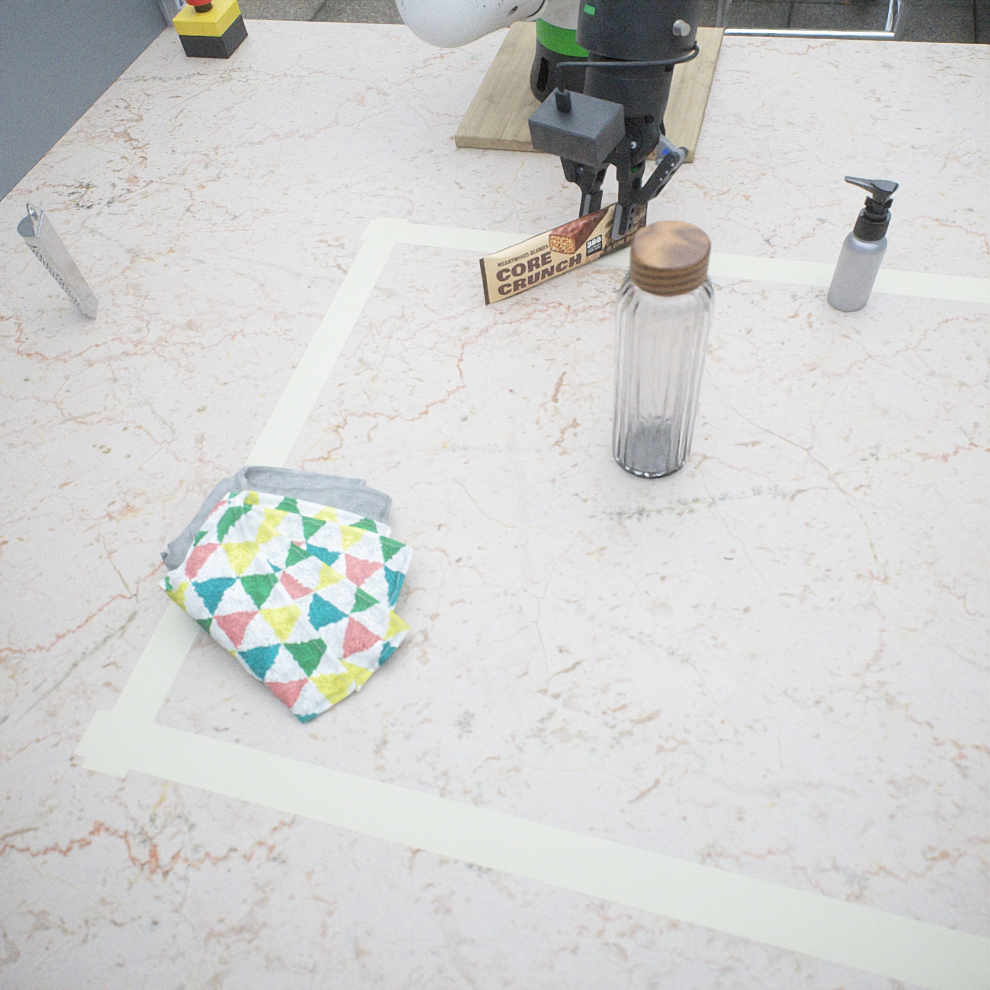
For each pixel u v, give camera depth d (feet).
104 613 2.250
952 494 2.201
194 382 2.725
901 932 1.642
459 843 1.820
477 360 2.655
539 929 1.709
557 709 1.972
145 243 3.186
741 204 2.968
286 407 2.618
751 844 1.761
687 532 2.214
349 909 1.766
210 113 3.688
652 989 1.629
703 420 2.426
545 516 2.288
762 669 1.978
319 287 2.936
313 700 2.008
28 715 2.099
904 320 2.572
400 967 1.694
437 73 3.692
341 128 3.512
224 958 1.736
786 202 2.950
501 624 2.114
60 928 1.801
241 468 2.312
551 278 2.843
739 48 3.563
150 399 2.700
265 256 3.067
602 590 2.140
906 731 1.863
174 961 1.742
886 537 2.147
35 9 3.451
